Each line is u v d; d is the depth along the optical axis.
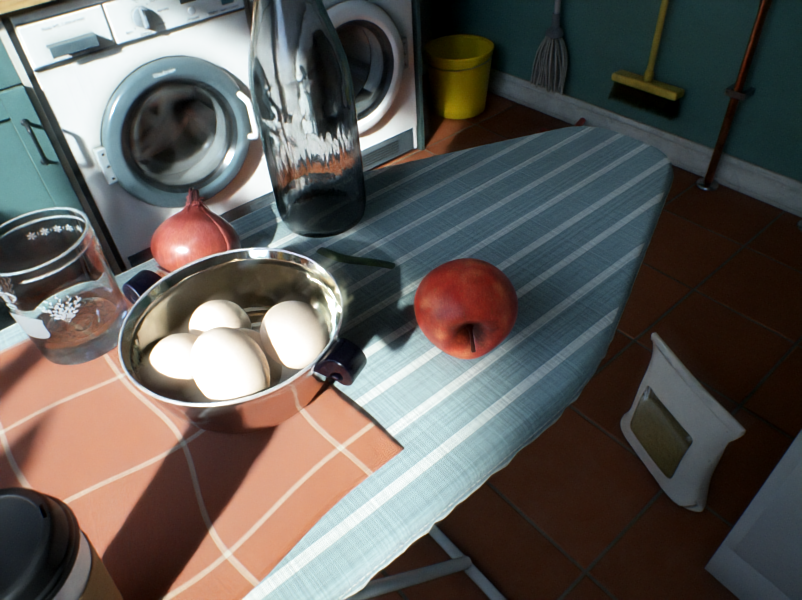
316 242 0.563
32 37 1.395
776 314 1.664
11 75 1.405
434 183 0.626
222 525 0.358
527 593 1.158
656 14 2.057
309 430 0.404
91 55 1.501
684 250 1.894
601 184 0.606
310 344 0.370
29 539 0.243
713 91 2.033
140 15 1.510
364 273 0.525
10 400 0.439
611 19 2.198
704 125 2.117
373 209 0.597
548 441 1.409
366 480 0.375
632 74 2.186
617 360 1.578
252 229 0.585
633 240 0.536
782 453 1.344
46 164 1.504
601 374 1.547
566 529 1.248
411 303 0.493
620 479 1.324
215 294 0.461
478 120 2.633
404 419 0.408
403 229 0.569
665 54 2.103
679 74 2.098
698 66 2.032
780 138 1.934
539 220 0.567
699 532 1.223
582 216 0.568
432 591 1.172
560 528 1.251
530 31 2.511
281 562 0.340
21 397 0.441
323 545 0.346
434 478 0.374
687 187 2.155
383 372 0.440
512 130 2.547
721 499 1.273
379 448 0.391
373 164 2.340
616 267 0.510
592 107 2.442
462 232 0.560
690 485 1.222
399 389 0.427
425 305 0.408
